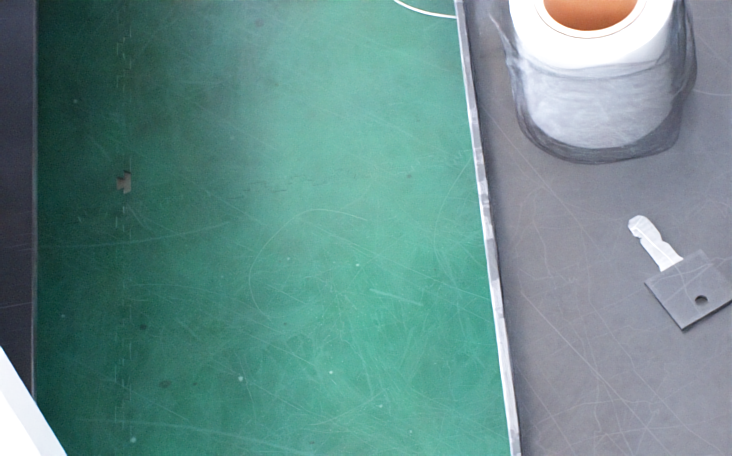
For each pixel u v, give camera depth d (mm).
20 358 1684
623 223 767
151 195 2048
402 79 2079
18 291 1724
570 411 724
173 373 1920
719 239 755
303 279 1957
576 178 782
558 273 759
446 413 1844
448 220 1967
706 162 776
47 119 2130
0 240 1760
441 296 1918
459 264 1936
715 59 804
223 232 2005
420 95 2063
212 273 1979
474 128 785
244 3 2177
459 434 1830
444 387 1861
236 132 2076
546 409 726
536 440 720
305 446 1850
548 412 726
